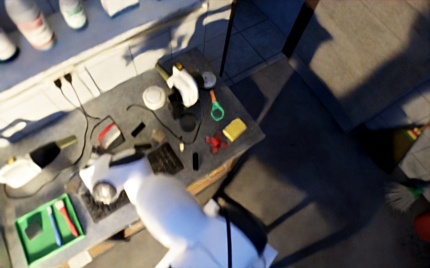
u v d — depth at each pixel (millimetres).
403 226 1833
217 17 1243
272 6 2424
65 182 1036
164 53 1243
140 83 1240
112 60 1071
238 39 2417
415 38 1259
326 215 1837
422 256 1756
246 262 418
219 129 1174
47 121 1124
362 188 1932
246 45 2395
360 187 1935
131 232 1559
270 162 1970
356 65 1677
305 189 1905
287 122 2111
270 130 2073
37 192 1007
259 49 2388
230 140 1157
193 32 1236
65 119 1144
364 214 1854
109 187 653
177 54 1311
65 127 1129
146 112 1183
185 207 434
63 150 1088
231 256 407
